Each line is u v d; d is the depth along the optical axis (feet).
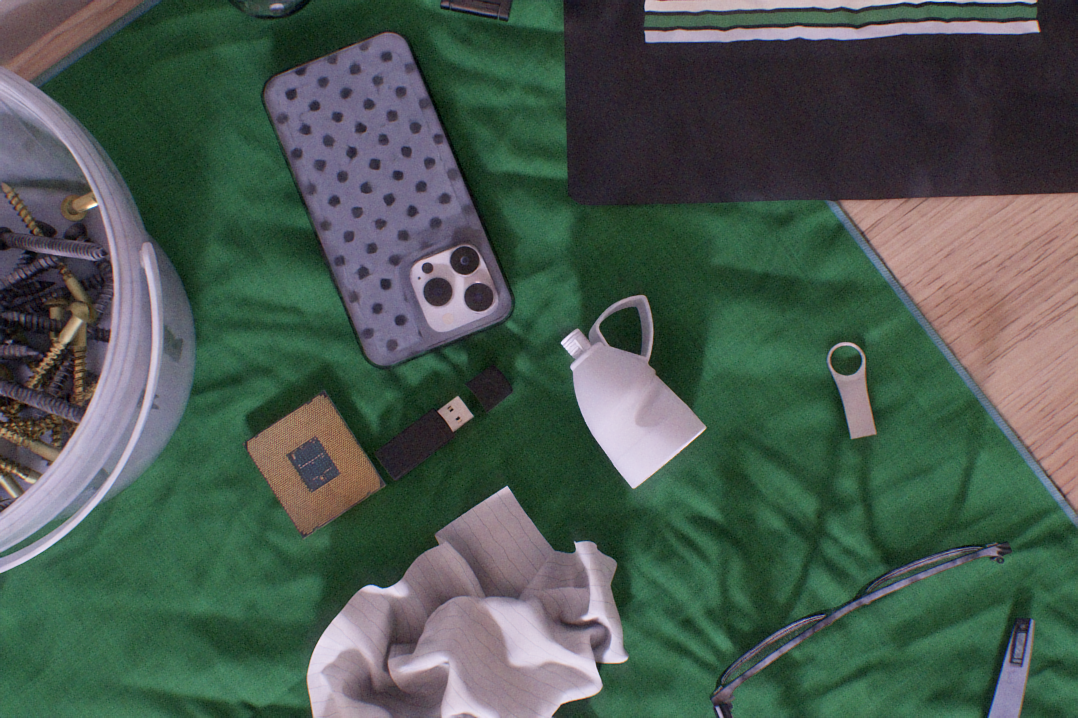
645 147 2.518
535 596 2.385
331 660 2.442
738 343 2.502
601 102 2.526
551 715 2.327
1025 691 2.447
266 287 2.518
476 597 2.380
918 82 2.516
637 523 2.477
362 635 2.388
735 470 2.483
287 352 2.508
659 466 2.477
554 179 2.529
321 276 2.519
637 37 2.537
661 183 2.517
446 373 2.502
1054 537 2.469
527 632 2.337
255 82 2.549
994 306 2.506
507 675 2.376
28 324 2.403
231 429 2.498
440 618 2.376
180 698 2.460
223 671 2.463
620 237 2.520
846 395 2.477
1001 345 2.501
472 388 2.474
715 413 2.492
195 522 2.485
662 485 2.482
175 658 2.465
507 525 2.447
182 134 2.542
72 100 2.549
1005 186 2.516
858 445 2.485
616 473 2.485
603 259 2.517
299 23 2.557
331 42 2.554
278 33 2.556
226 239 2.526
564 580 2.452
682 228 2.520
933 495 2.477
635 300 2.477
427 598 2.424
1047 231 2.517
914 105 2.516
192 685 2.461
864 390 2.477
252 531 2.482
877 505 2.476
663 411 2.369
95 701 2.461
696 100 2.526
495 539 2.446
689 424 2.370
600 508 2.480
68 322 2.343
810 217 2.519
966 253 2.515
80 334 2.363
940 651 2.454
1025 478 2.478
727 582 2.467
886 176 2.519
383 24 2.556
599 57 2.536
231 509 2.486
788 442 2.487
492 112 2.540
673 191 2.517
